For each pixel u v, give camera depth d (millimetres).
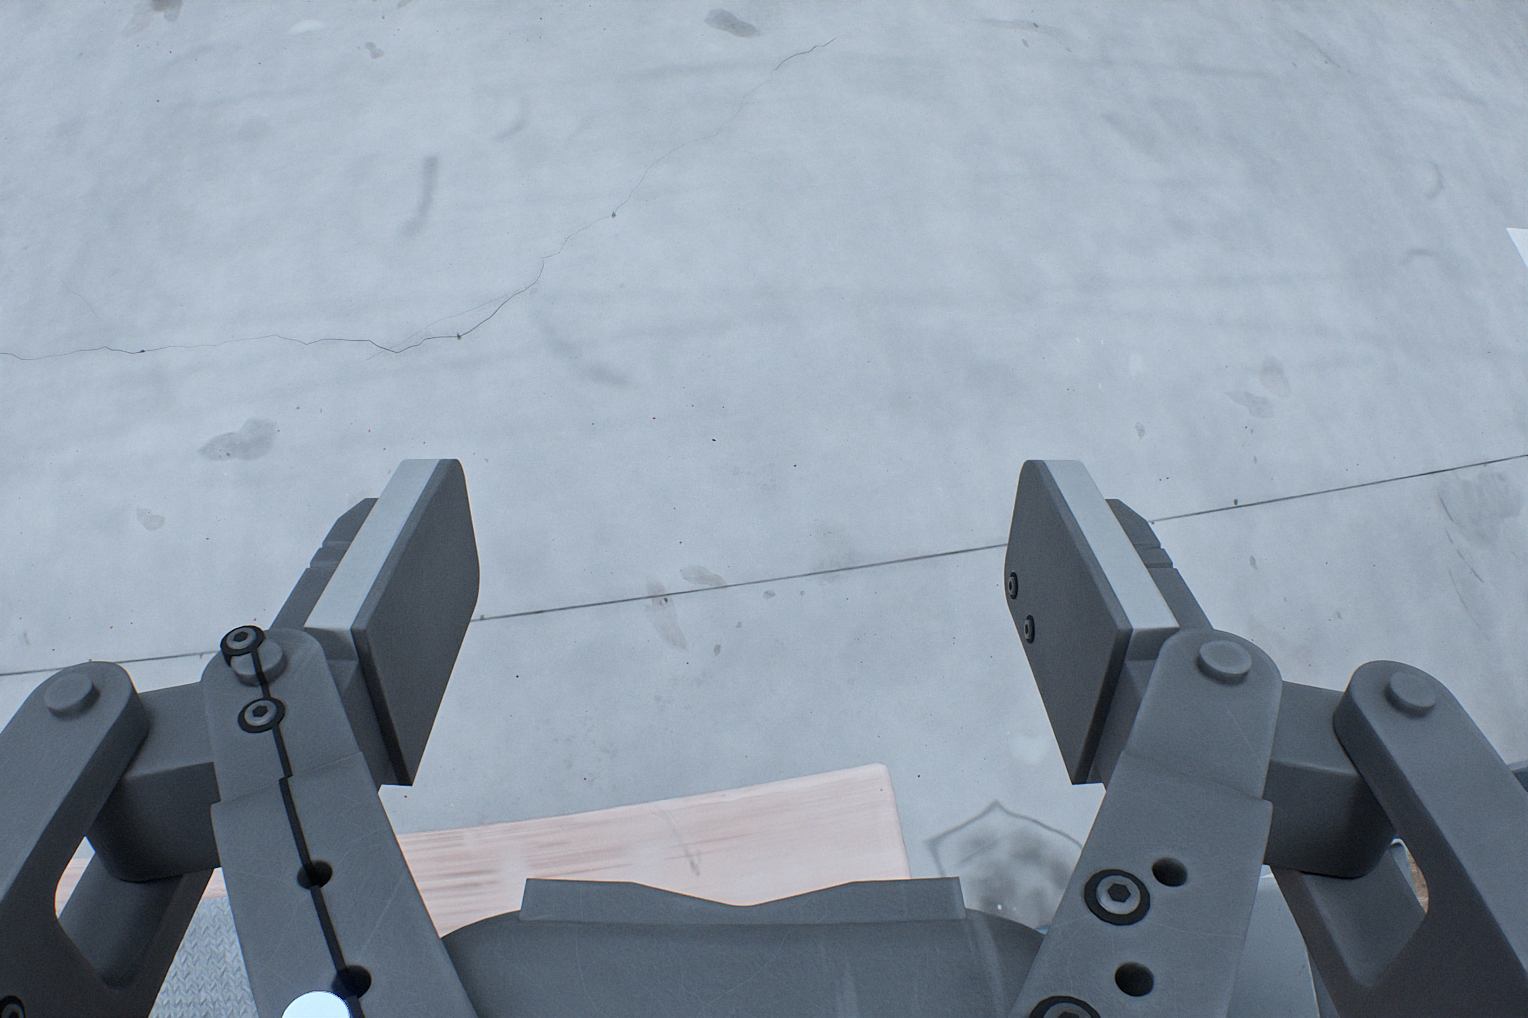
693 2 1662
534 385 1320
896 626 1251
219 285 1323
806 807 282
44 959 57
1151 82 1744
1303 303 1572
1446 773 68
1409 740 71
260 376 1275
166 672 1102
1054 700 106
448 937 59
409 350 1318
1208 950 51
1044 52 1730
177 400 1244
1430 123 1878
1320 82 1852
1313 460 1442
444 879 261
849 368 1391
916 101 1624
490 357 1329
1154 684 79
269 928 51
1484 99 1980
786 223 1480
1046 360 1442
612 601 1217
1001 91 1666
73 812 64
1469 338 1616
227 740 71
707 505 1284
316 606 88
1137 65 1759
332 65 1515
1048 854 1157
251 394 1263
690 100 1560
